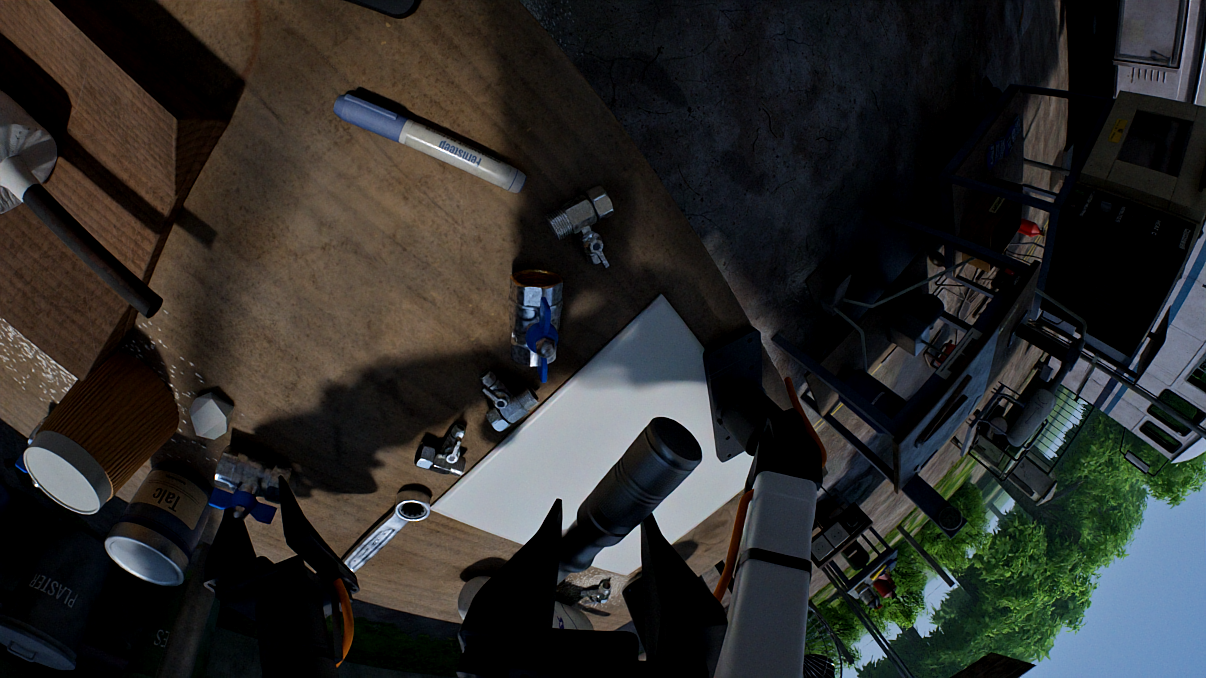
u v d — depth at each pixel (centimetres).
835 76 105.6
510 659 10.1
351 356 28.1
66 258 14.0
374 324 27.5
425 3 17.9
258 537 34.0
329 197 22.1
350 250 24.3
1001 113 112.2
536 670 9.1
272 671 16.6
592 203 26.1
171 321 21.2
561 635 10.4
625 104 95.3
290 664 17.4
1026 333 96.7
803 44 97.1
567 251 29.5
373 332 27.8
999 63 119.8
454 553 44.3
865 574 223.9
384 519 37.0
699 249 32.9
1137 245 55.3
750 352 39.5
